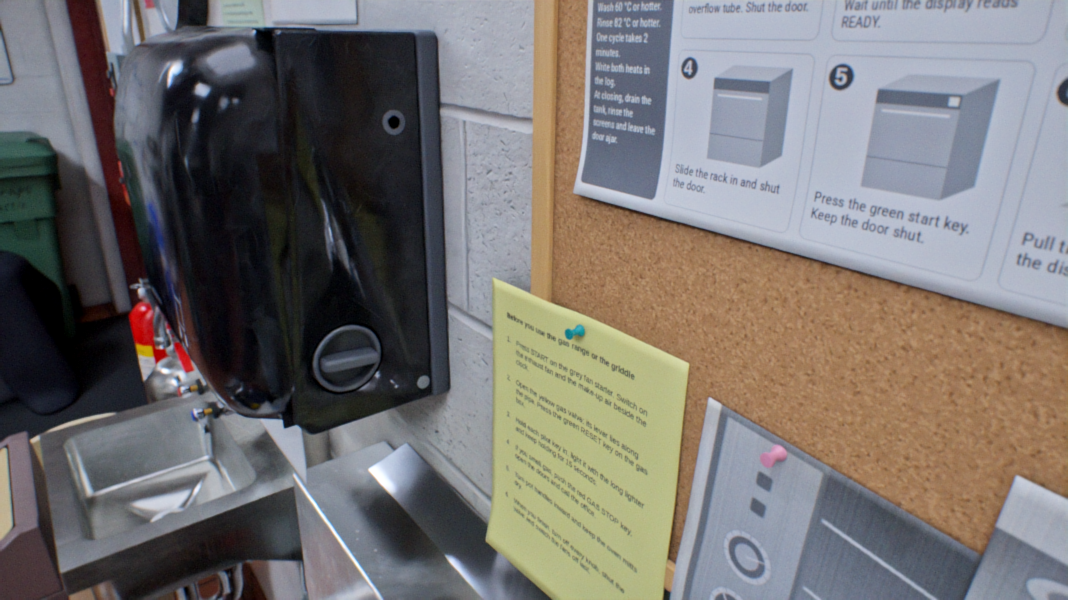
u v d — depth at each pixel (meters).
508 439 0.622
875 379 0.335
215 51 0.520
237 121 0.524
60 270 3.574
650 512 0.489
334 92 0.563
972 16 0.270
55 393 3.118
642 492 0.492
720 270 0.397
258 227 0.557
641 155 0.427
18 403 3.145
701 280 0.410
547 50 0.472
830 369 0.354
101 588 1.016
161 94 0.528
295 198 0.569
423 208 0.650
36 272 3.229
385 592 0.670
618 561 0.527
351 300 0.628
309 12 0.823
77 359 3.568
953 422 0.310
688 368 0.433
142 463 1.330
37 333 3.049
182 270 0.565
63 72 3.698
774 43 0.339
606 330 0.491
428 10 0.612
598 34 0.436
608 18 0.426
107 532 1.193
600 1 0.428
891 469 0.338
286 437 0.755
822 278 0.347
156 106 0.538
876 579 0.355
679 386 0.443
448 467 0.782
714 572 0.448
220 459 1.381
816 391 0.363
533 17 0.499
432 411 0.785
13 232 3.388
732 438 0.415
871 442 0.344
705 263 0.405
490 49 0.550
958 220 0.290
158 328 1.111
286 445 0.761
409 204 0.637
